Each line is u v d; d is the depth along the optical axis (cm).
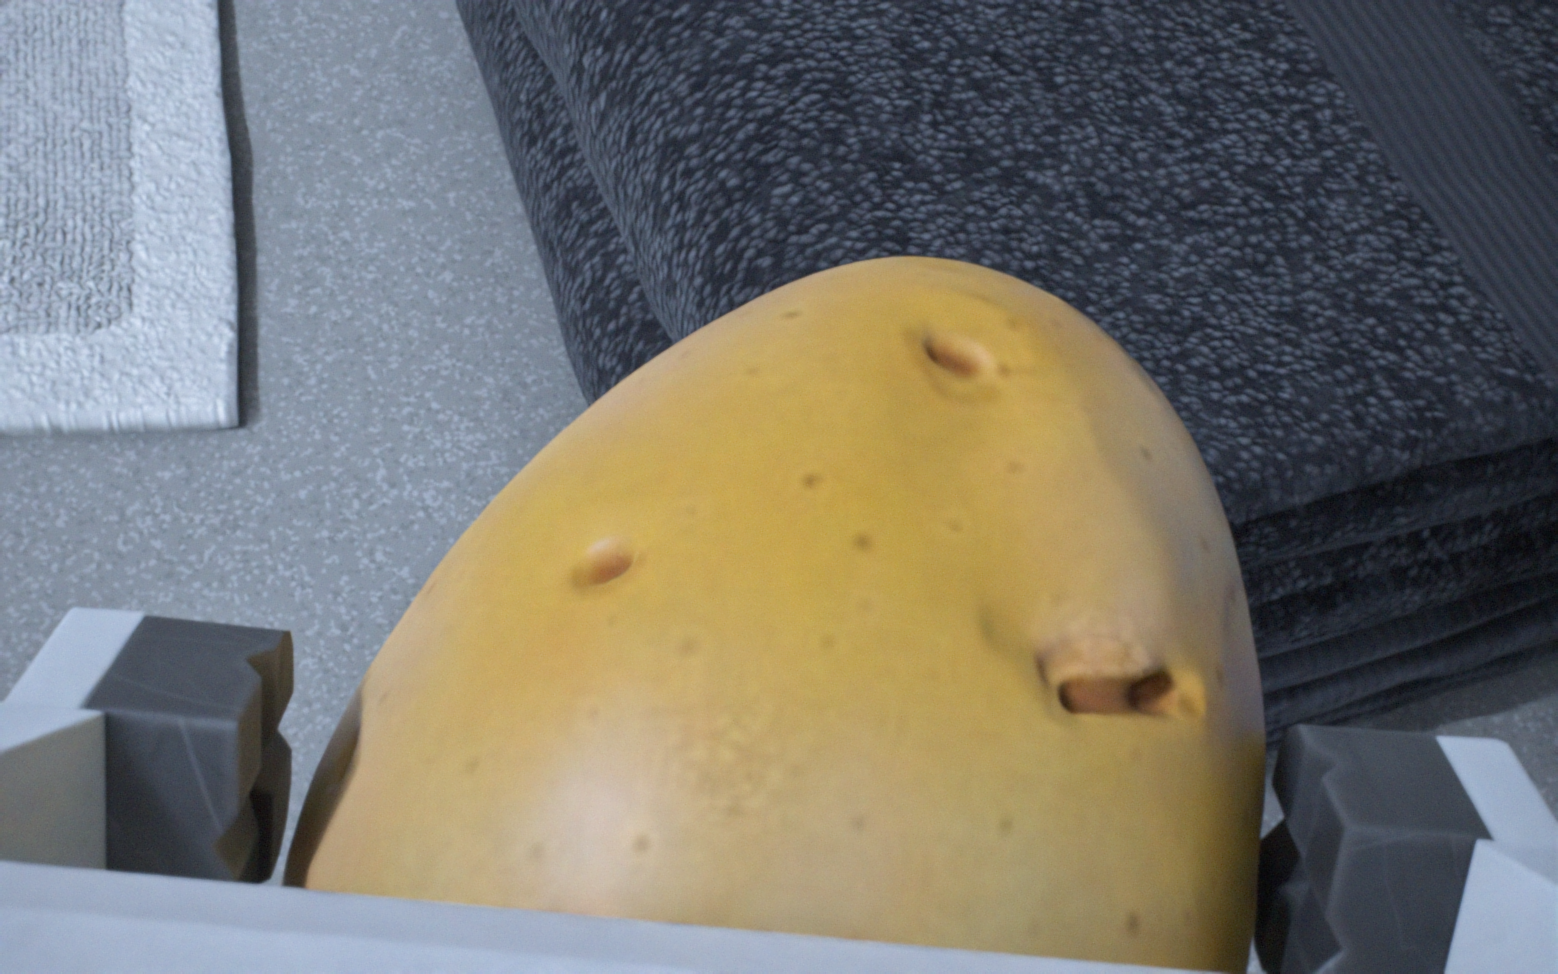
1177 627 14.7
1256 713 15.5
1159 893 14.2
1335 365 34.4
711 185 36.6
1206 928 14.5
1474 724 42.6
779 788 13.5
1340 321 35.0
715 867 13.4
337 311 46.2
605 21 39.0
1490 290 35.4
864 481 14.3
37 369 44.1
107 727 14.0
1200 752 14.6
